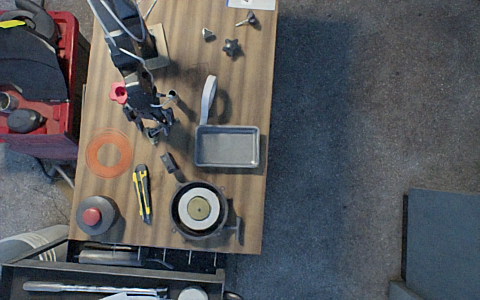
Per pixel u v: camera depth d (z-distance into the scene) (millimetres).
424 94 1723
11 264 823
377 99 1723
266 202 1679
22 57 1240
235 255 1656
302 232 1664
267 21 883
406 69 1736
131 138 857
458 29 1754
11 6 1781
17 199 1688
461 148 1697
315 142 1704
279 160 1697
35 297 861
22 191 1691
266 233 1665
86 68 1574
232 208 839
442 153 1695
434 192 1397
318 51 1748
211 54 875
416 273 1481
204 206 809
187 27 882
